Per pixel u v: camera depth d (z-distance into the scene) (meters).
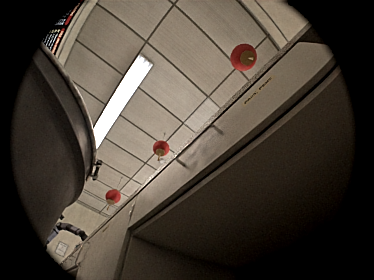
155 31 1.951
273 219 0.418
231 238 0.474
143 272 0.411
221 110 0.445
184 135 2.806
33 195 0.223
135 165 3.201
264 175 0.323
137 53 2.097
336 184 0.346
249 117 0.320
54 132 0.281
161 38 1.998
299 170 0.317
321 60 0.231
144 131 2.768
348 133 0.265
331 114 0.245
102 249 0.562
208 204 0.376
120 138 2.855
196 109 2.539
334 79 0.212
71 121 0.325
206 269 0.562
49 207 0.271
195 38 1.996
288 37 1.609
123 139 2.866
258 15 1.730
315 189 0.352
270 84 0.326
